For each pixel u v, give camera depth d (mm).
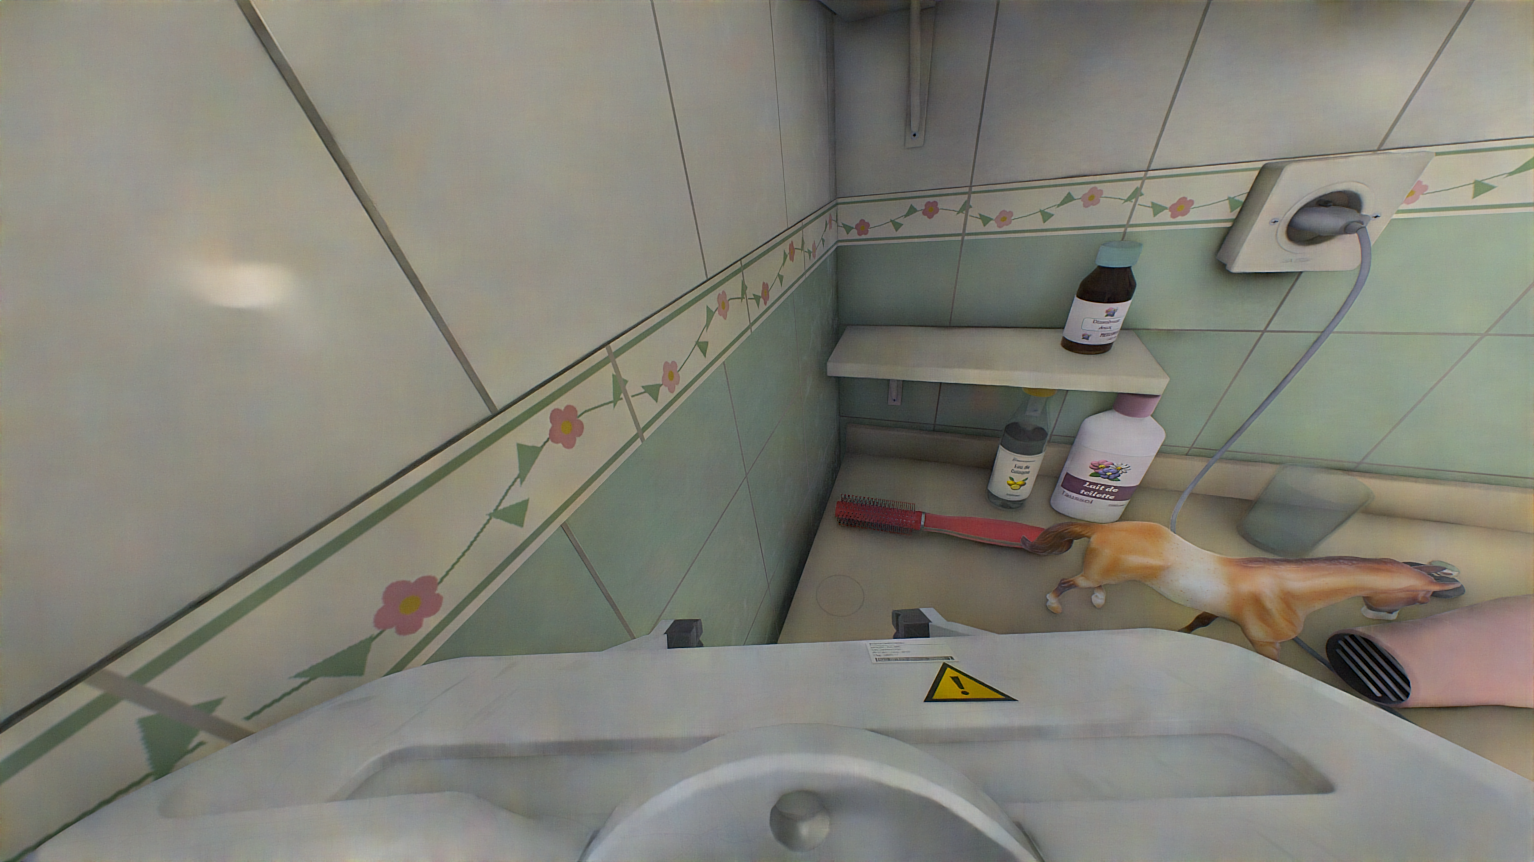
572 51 142
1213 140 359
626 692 86
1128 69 351
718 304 255
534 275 139
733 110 244
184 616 80
